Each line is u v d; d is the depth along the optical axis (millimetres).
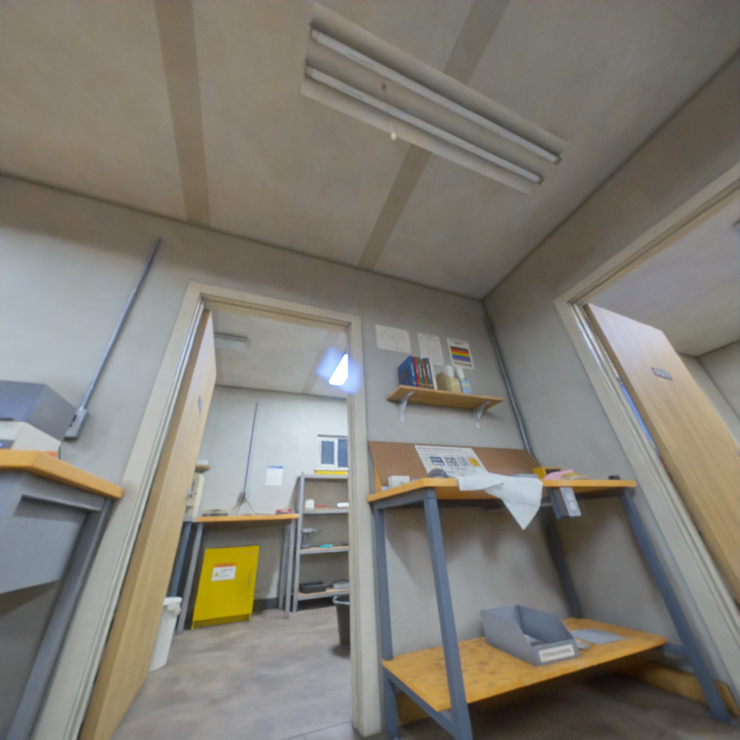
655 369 1969
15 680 920
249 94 1451
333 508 3932
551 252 2208
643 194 1691
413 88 1173
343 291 2247
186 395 1614
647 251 1668
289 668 1752
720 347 3903
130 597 1180
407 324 2328
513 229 2189
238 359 3592
